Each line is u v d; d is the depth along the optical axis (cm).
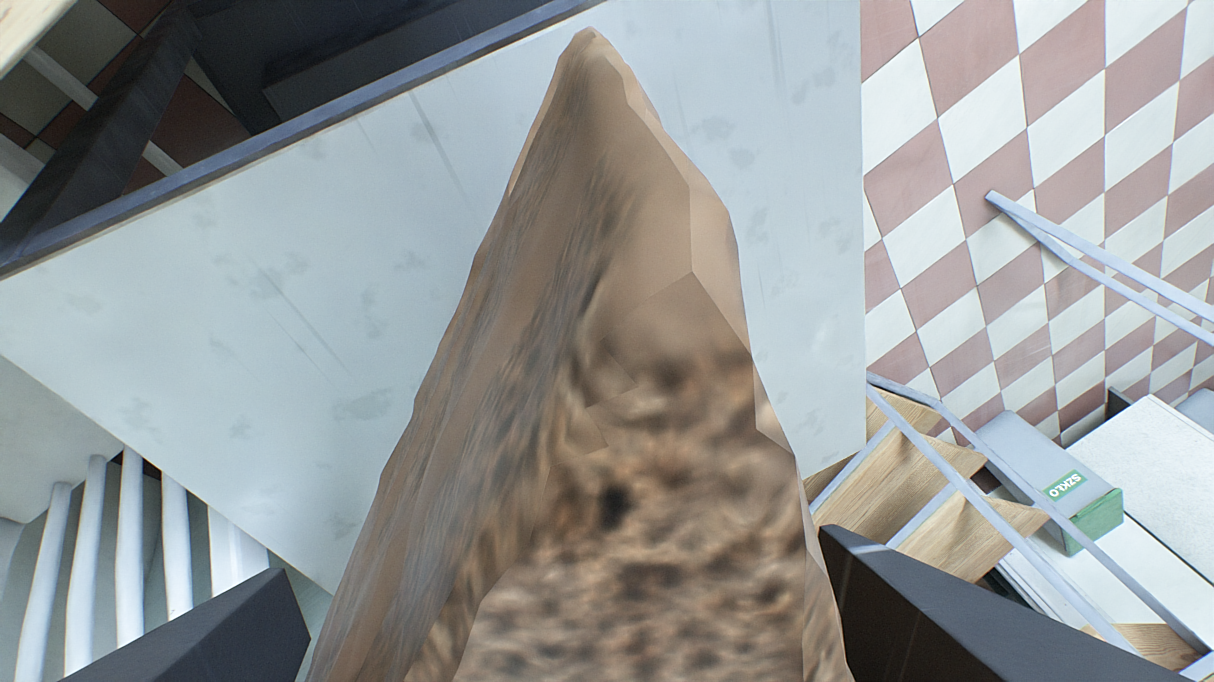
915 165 143.5
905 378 194.0
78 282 29.8
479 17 73.3
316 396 38.0
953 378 203.6
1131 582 155.3
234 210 30.2
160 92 54.8
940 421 217.5
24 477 65.6
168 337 32.8
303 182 30.5
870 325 172.6
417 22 71.4
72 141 42.6
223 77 76.7
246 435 38.0
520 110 32.0
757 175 39.3
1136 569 211.1
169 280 31.1
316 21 76.6
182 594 51.6
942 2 121.0
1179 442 226.1
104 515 102.0
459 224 34.6
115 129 44.6
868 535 192.1
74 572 58.2
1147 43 145.3
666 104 34.5
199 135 92.5
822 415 57.4
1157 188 180.0
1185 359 255.6
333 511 44.1
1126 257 195.9
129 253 29.8
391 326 36.9
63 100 84.8
